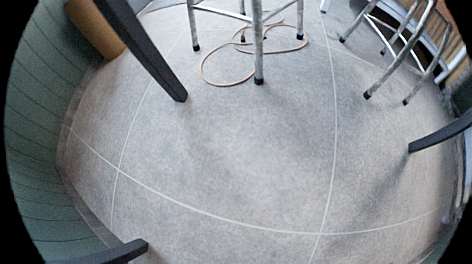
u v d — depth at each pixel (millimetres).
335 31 467
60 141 358
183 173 328
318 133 334
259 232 272
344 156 309
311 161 314
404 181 249
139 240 253
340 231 246
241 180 315
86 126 414
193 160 337
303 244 250
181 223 287
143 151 354
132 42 172
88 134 399
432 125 277
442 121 261
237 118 364
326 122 342
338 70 394
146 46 201
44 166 206
